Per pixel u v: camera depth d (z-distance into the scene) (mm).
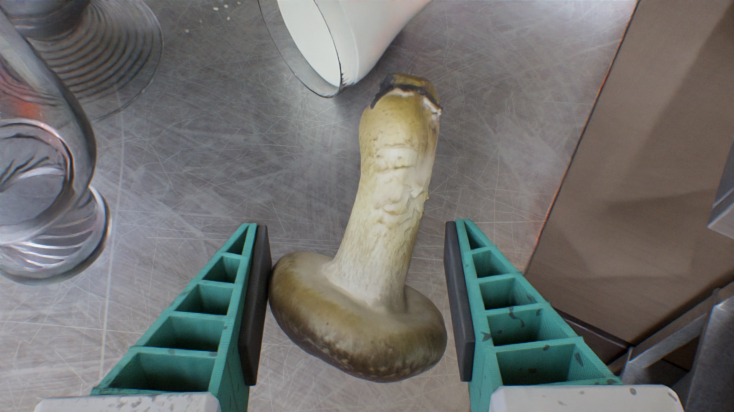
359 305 138
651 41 663
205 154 408
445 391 357
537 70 450
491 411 104
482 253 138
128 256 378
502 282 131
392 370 133
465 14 466
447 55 451
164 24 447
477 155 419
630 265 984
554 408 100
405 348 133
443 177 411
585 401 101
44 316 362
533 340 128
